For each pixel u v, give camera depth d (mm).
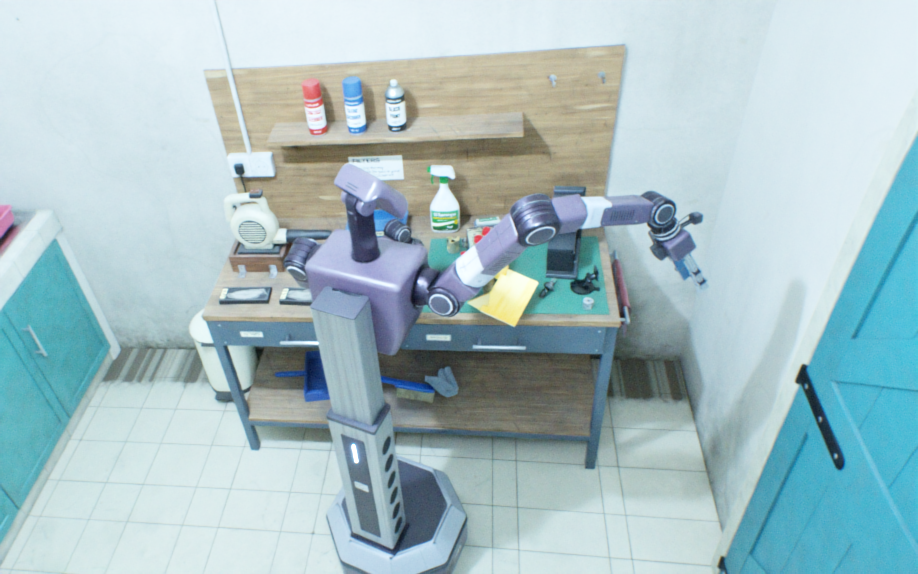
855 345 1587
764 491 2092
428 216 2923
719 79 2410
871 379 1523
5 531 2926
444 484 2680
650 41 2360
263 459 3165
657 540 2677
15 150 3045
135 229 3242
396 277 1816
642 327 3186
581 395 2925
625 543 2682
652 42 2361
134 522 3014
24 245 3031
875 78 1662
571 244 2485
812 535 1811
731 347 2575
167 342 3739
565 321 2389
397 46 2492
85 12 2584
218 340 2740
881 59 1645
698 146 2579
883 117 1621
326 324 1843
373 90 2593
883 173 1488
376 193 1712
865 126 1691
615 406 3144
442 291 1825
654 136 2577
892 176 1458
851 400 1620
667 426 3037
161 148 2925
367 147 2753
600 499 2825
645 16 2311
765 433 2081
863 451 1556
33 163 3077
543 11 2345
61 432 3284
